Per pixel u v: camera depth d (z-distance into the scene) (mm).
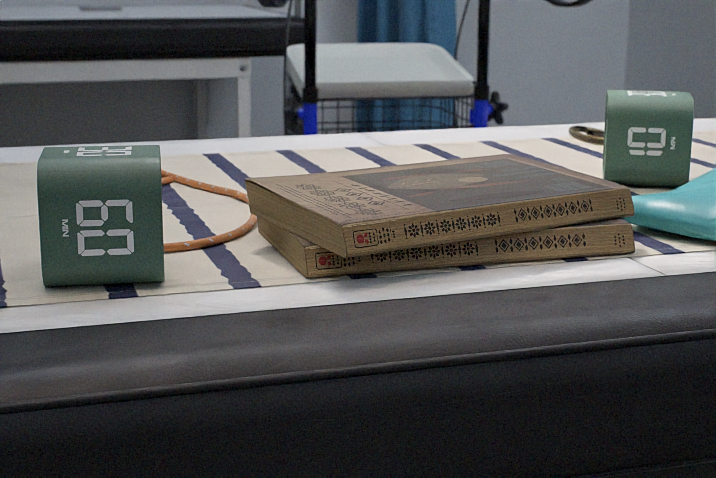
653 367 528
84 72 2660
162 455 464
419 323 518
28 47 2591
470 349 506
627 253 634
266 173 851
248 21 2729
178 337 498
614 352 523
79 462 454
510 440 512
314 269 580
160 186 548
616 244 629
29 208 731
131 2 3211
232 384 470
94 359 472
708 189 681
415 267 595
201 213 722
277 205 613
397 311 535
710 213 650
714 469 578
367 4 3332
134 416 460
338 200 603
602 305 547
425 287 572
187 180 802
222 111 3355
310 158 912
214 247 641
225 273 591
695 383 535
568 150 958
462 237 590
